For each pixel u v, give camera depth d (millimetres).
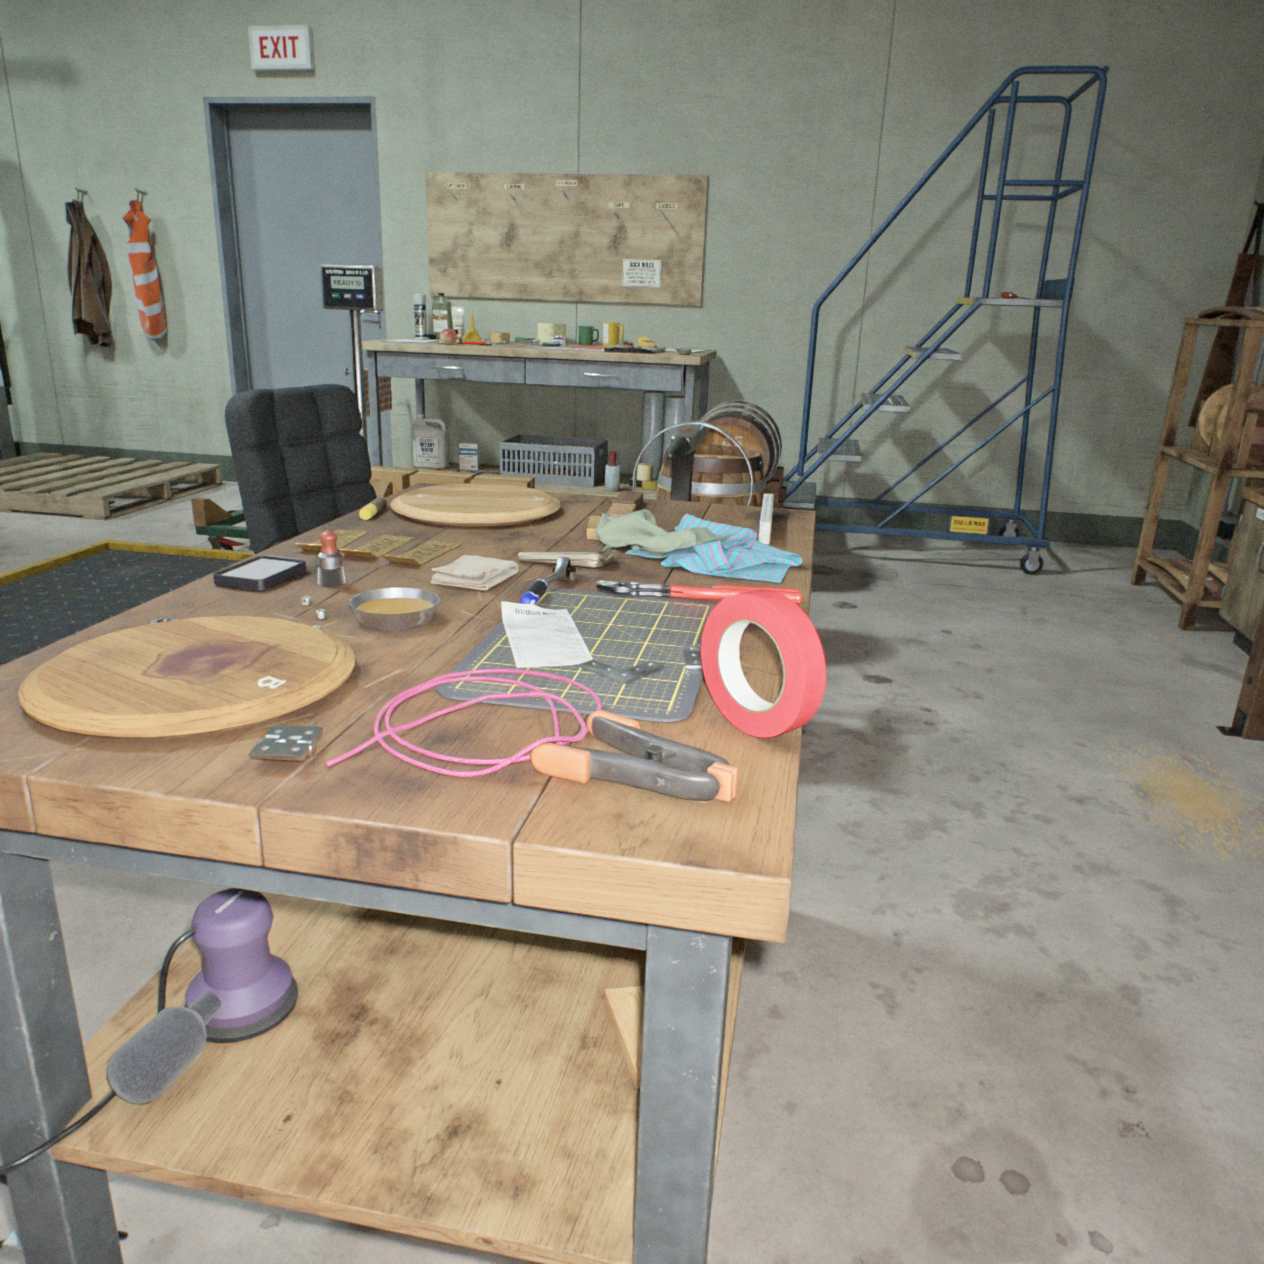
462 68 4943
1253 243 4414
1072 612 3917
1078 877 2086
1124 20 4346
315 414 2840
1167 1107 1489
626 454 5401
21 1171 934
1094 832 2268
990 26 4450
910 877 2065
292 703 832
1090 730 2819
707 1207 781
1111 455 4918
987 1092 1506
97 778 725
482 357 4689
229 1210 1273
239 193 5524
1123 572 4545
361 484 3001
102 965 1719
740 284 5007
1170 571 3954
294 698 837
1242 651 3527
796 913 1931
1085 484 4985
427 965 1172
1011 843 2210
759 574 1313
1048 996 1721
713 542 1318
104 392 5907
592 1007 1112
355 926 1239
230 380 5722
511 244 5150
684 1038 732
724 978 709
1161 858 2169
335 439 2919
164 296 5638
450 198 5137
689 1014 724
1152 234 4583
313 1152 914
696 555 1341
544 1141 934
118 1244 1029
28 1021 873
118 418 5943
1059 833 2259
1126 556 4845
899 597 4040
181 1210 1271
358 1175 892
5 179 5604
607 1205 871
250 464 2640
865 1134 1422
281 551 1357
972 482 5090
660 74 4776
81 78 5336
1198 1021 1672
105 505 4866
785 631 776
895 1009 1677
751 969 1765
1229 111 4376
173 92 5263
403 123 5082
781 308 5005
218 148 5366
